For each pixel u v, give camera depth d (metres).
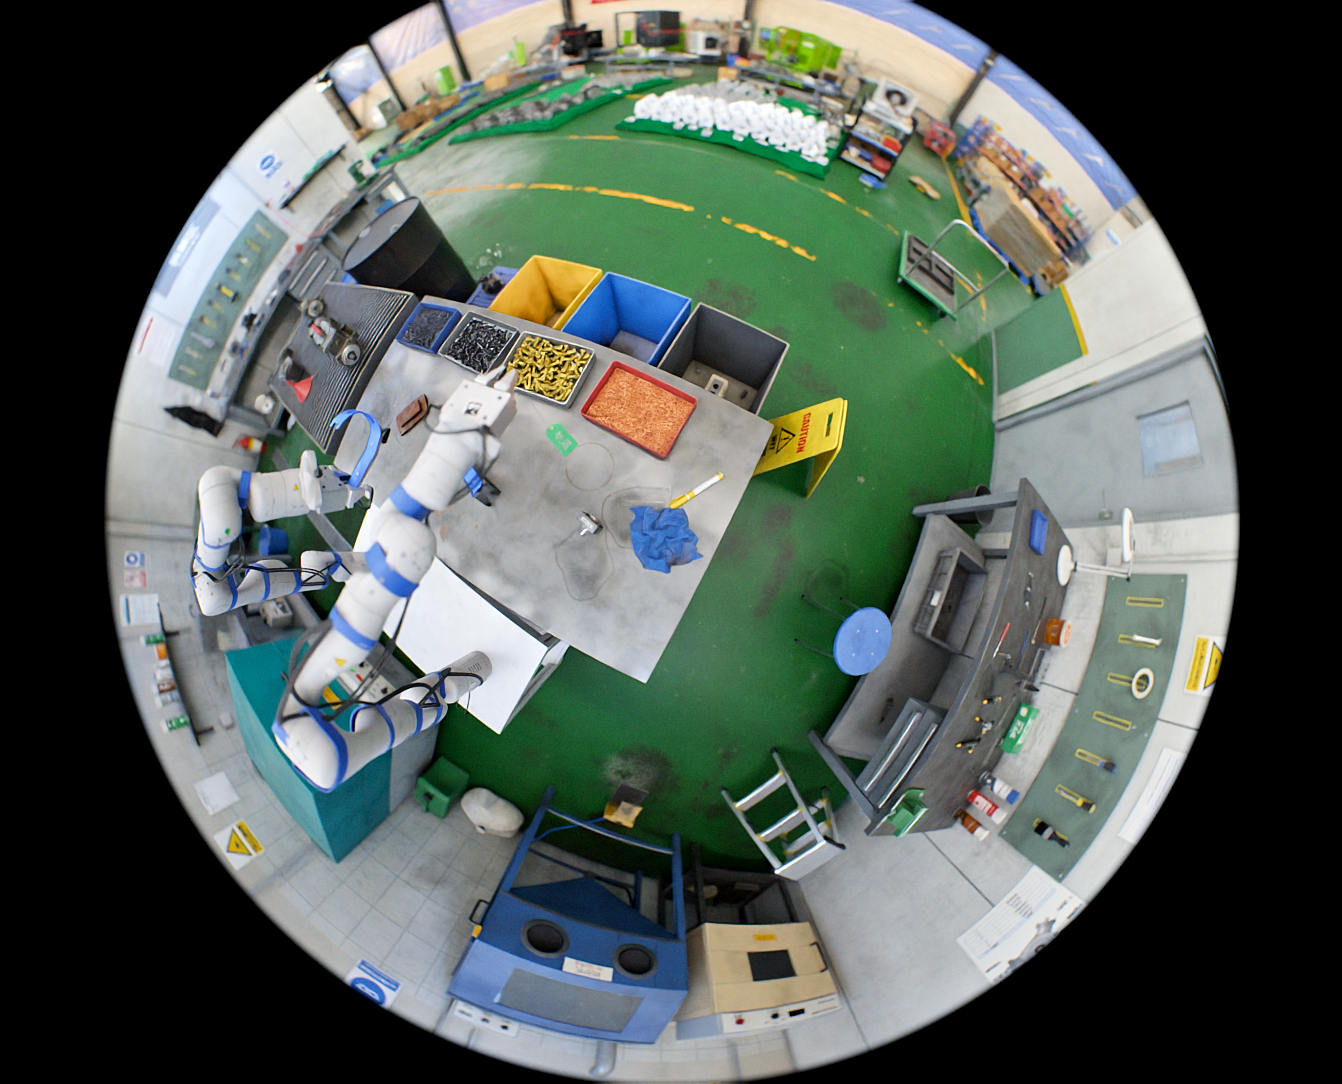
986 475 1.640
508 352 0.747
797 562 1.571
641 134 1.852
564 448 0.737
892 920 0.437
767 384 1.142
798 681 1.528
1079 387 0.777
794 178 1.817
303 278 0.951
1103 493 0.610
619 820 1.297
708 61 2.295
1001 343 1.600
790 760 1.491
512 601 0.711
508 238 1.695
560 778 1.456
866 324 1.687
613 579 0.720
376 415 0.735
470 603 0.825
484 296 1.515
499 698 0.806
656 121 1.715
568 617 0.711
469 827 1.193
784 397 1.630
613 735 1.488
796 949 0.521
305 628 1.268
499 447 0.366
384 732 0.287
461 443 0.353
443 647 0.812
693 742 1.494
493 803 1.320
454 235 1.705
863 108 1.023
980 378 1.701
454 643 0.815
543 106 1.641
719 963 0.460
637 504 0.732
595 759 1.473
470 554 0.716
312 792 0.343
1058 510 0.969
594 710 1.497
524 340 0.731
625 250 1.688
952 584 1.379
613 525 0.728
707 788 1.471
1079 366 0.749
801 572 1.568
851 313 1.690
